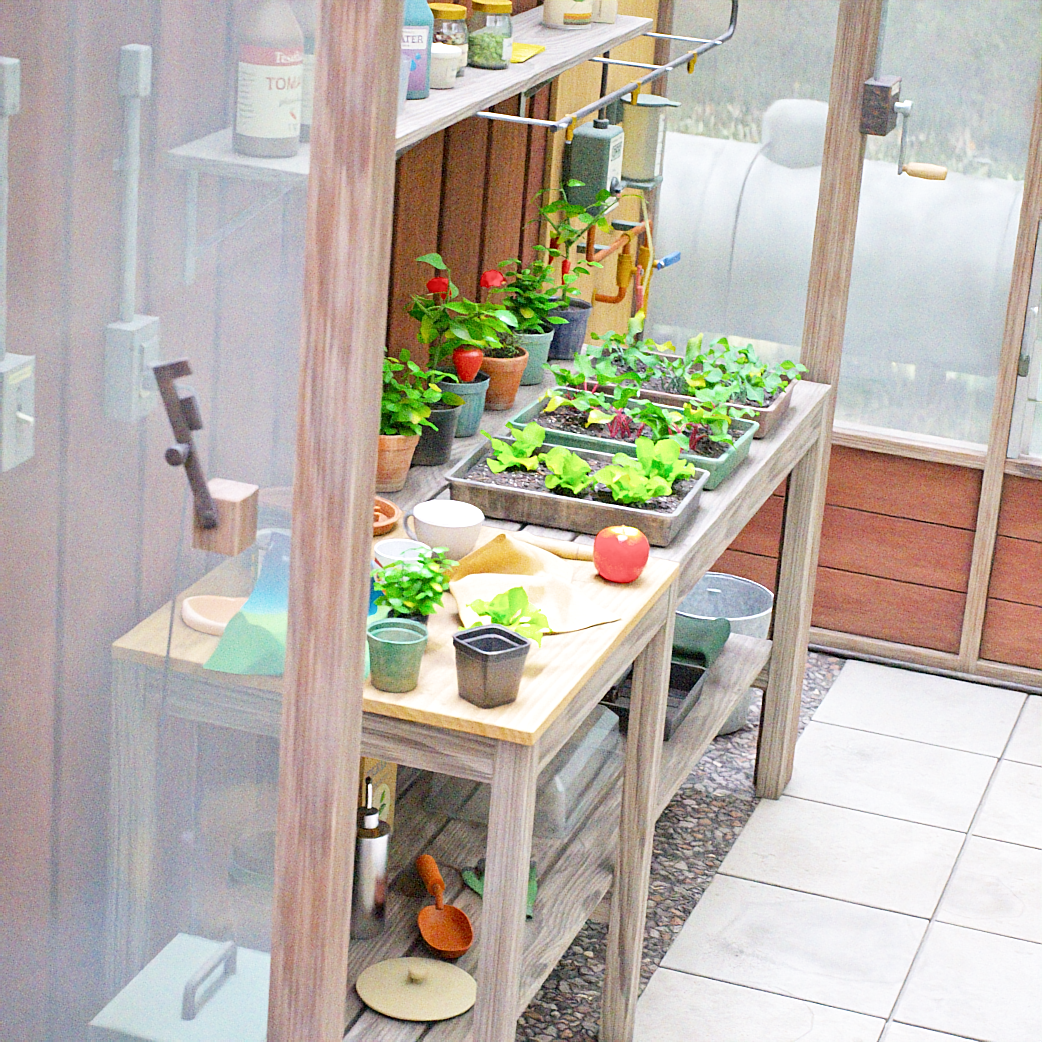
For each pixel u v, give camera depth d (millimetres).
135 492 3562
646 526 3960
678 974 4419
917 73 16951
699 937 4545
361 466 2690
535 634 3470
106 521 3467
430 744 3372
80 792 3534
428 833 4162
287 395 3984
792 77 16917
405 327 4431
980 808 5141
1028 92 16599
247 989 3285
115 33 3253
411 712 3357
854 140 4717
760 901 4686
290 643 2752
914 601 5729
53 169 3161
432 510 3837
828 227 4777
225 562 3777
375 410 2700
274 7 3400
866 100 4651
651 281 5748
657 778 4046
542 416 4404
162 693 3456
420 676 3446
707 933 4561
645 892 4104
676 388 4582
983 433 10098
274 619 3540
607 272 5488
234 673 3413
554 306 4674
